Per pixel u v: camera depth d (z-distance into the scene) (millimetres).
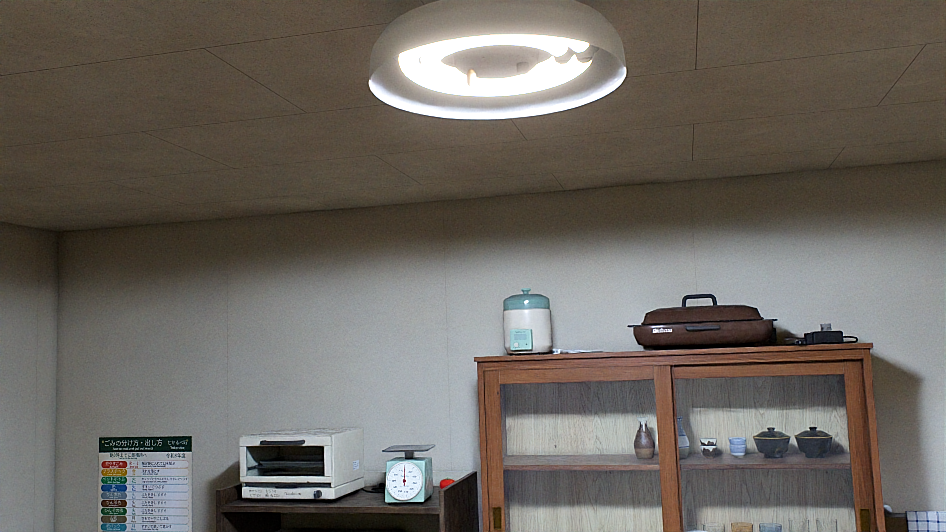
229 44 1584
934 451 2747
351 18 1485
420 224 3248
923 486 2745
